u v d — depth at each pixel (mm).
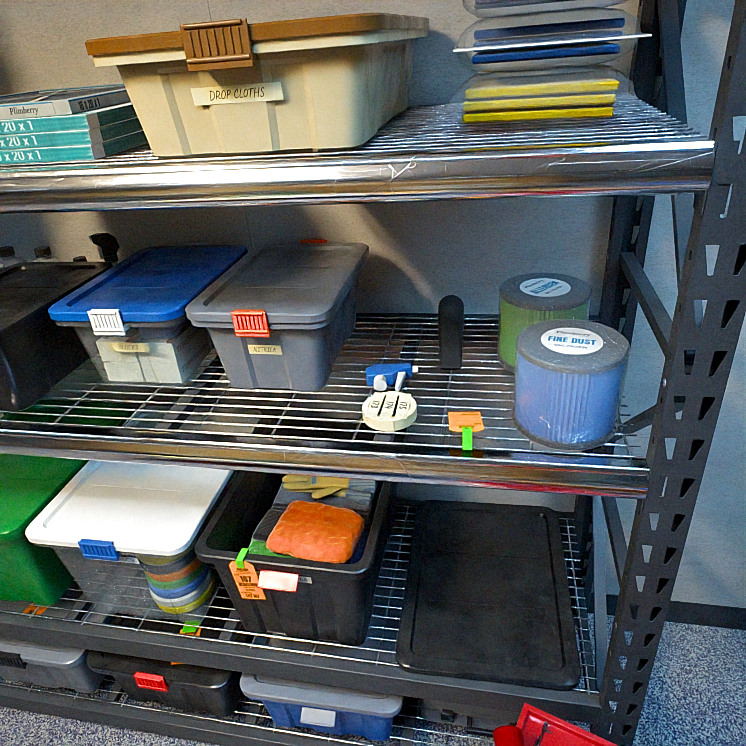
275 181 819
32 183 899
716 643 1870
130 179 865
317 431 1746
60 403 1909
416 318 1516
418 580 1570
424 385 1681
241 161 826
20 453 1208
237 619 1539
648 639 1181
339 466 1057
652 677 1790
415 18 989
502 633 1420
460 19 1220
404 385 1246
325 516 1444
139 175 861
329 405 1782
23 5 1376
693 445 944
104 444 1154
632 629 1123
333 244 1445
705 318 801
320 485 1579
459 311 1402
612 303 1395
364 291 1571
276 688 1506
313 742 1604
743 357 1459
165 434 1139
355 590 1297
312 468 1071
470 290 1511
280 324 1112
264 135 824
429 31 1242
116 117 982
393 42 944
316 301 1156
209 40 733
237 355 1203
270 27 718
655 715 1692
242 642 1478
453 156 764
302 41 723
